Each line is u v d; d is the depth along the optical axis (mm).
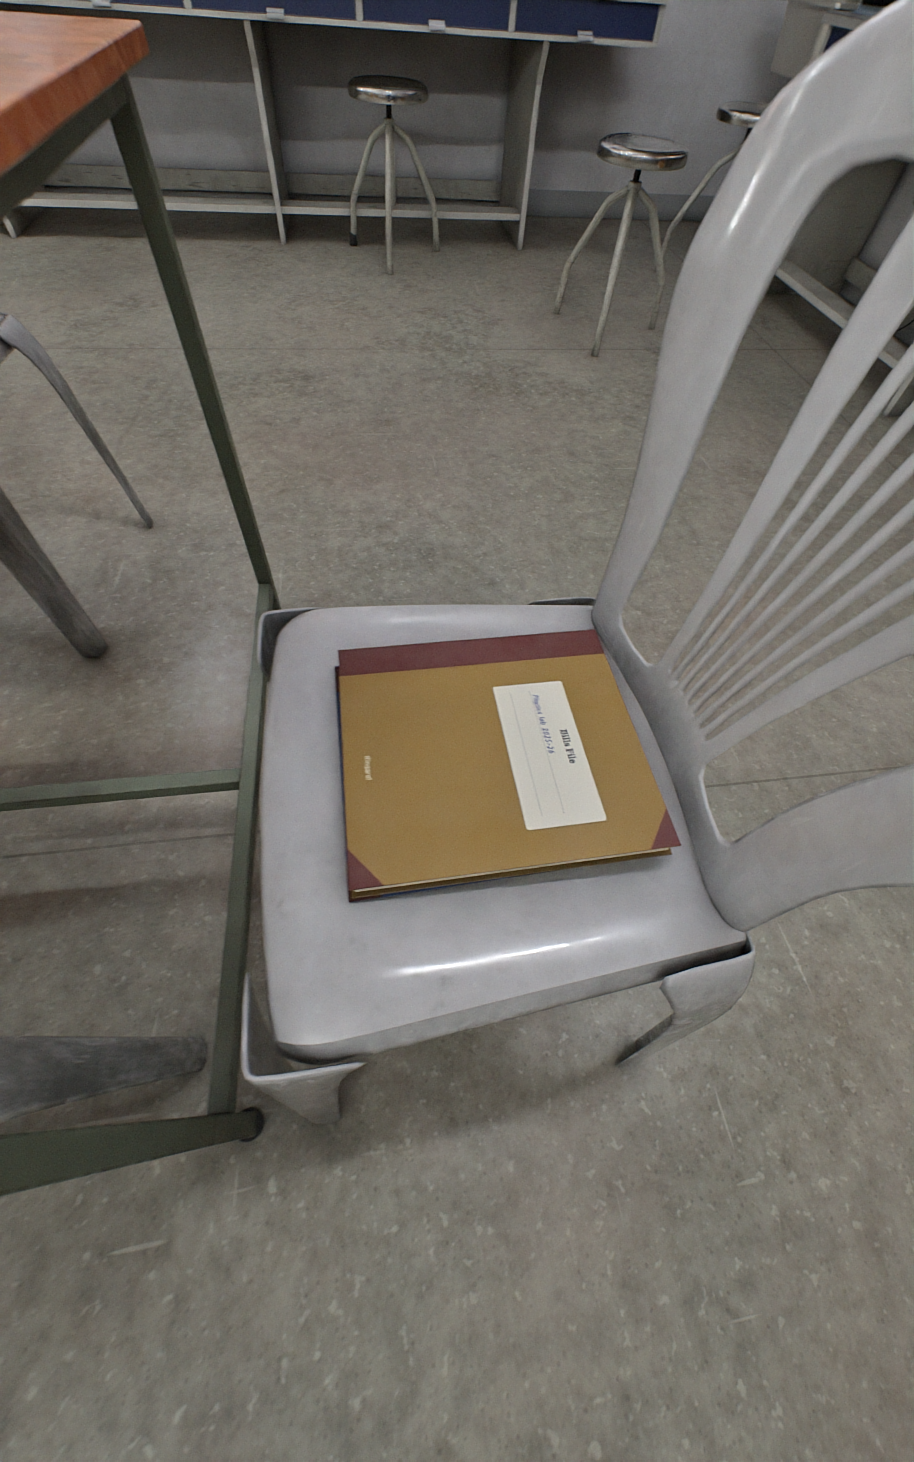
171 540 1261
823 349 2077
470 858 388
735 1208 645
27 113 311
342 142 2544
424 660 489
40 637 1078
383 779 420
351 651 491
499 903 397
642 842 401
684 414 411
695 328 388
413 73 2401
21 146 303
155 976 751
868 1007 777
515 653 499
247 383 1693
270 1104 677
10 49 386
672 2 2334
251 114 2436
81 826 865
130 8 1828
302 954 367
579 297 2242
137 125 536
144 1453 520
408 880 377
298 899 389
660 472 440
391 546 1291
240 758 949
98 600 1142
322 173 2619
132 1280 585
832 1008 774
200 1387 545
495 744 443
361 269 2288
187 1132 459
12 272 2077
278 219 2341
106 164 2502
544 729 453
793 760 1008
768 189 334
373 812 405
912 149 284
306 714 478
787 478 363
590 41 2020
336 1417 539
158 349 1788
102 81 414
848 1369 576
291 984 358
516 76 2343
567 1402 553
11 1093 395
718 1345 581
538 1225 627
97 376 1667
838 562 1347
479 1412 546
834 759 1015
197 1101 675
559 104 2536
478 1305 588
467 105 2500
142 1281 585
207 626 1117
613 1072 716
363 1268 600
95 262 2176
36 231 2336
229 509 1337
